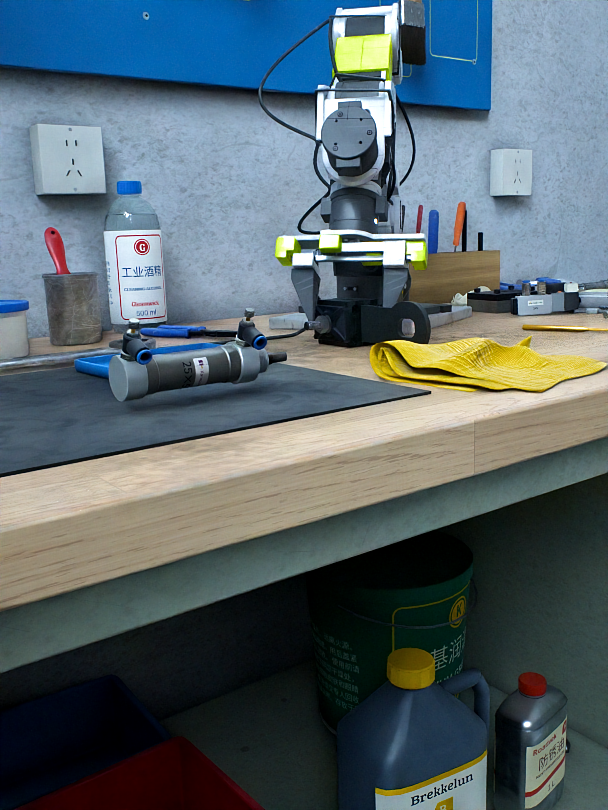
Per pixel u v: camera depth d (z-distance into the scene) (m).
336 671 1.164
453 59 1.435
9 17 0.992
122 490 0.403
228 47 1.173
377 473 0.486
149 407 0.587
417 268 0.889
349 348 0.879
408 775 0.840
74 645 0.417
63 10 1.029
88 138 1.073
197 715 1.265
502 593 1.273
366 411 0.563
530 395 0.599
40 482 0.421
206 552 0.423
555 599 1.190
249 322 0.609
